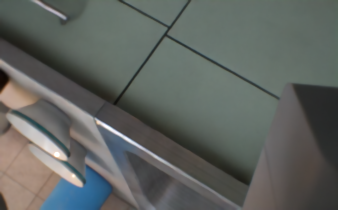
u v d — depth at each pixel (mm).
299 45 1629
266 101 1595
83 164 1865
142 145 1547
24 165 2227
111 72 1655
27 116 1643
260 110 1589
